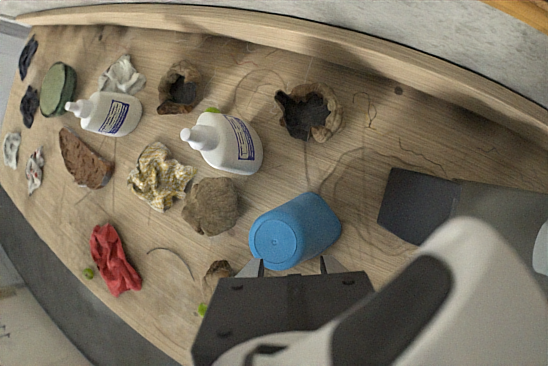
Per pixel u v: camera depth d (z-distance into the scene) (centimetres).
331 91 32.4
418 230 24.8
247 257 38.3
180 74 40.6
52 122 55.0
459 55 21.7
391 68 28.4
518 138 26.8
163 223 43.0
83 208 50.1
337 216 34.4
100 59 49.2
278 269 26.4
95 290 49.6
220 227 36.4
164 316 43.4
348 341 5.9
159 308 43.7
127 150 45.6
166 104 38.1
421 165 31.2
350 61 31.7
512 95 21.4
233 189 37.3
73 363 166.3
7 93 136.5
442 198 23.6
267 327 11.9
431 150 30.7
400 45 25.3
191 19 34.5
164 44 43.4
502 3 10.4
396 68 27.7
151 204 43.2
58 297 193.3
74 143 49.4
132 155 45.2
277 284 15.5
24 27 127.1
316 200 33.3
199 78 39.4
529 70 16.7
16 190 62.8
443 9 16.4
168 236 42.7
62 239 53.3
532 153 26.1
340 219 34.3
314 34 28.1
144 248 44.4
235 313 13.0
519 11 10.0
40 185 56.9
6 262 222.9
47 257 196.6
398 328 5.3
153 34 44.3
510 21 13.0
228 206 36.3
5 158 65.0
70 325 189.2
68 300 187.3
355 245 33.7
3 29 114.3
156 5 35.5
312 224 28.0
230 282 15.9
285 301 13.8
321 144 35.1
